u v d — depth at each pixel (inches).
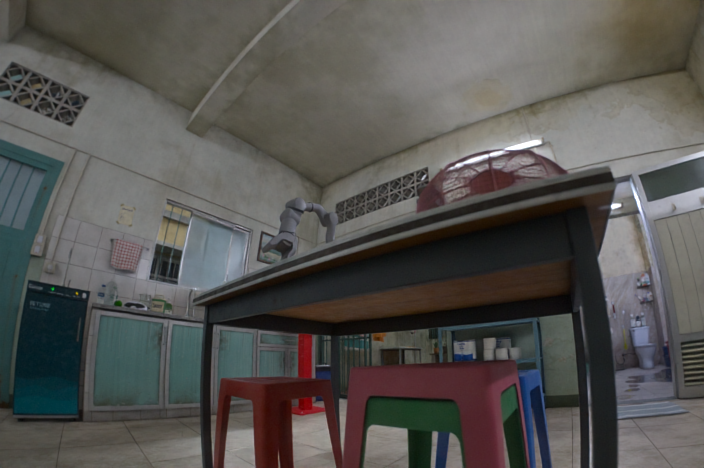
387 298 36.35
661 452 35.96
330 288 22.94
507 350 88.60
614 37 71.77
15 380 32.99
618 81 90.40
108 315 55.66
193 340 77.60
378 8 68.88
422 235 17.96
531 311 40.21
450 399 17.24
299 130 121.89
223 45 71.68
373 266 20.98
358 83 99.32
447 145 128.83
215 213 108.60
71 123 55.57
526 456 21.74
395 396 19.60
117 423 51.60
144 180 80.89
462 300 39.41
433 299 38.00
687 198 70.25
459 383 16.30
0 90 32.36
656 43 69.30
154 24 55.32
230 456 45.46
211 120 94.15
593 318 12.92
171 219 168.83
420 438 28.27
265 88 94.71
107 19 46.26
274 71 87.68
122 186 73.53
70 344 46.34
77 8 37.71
